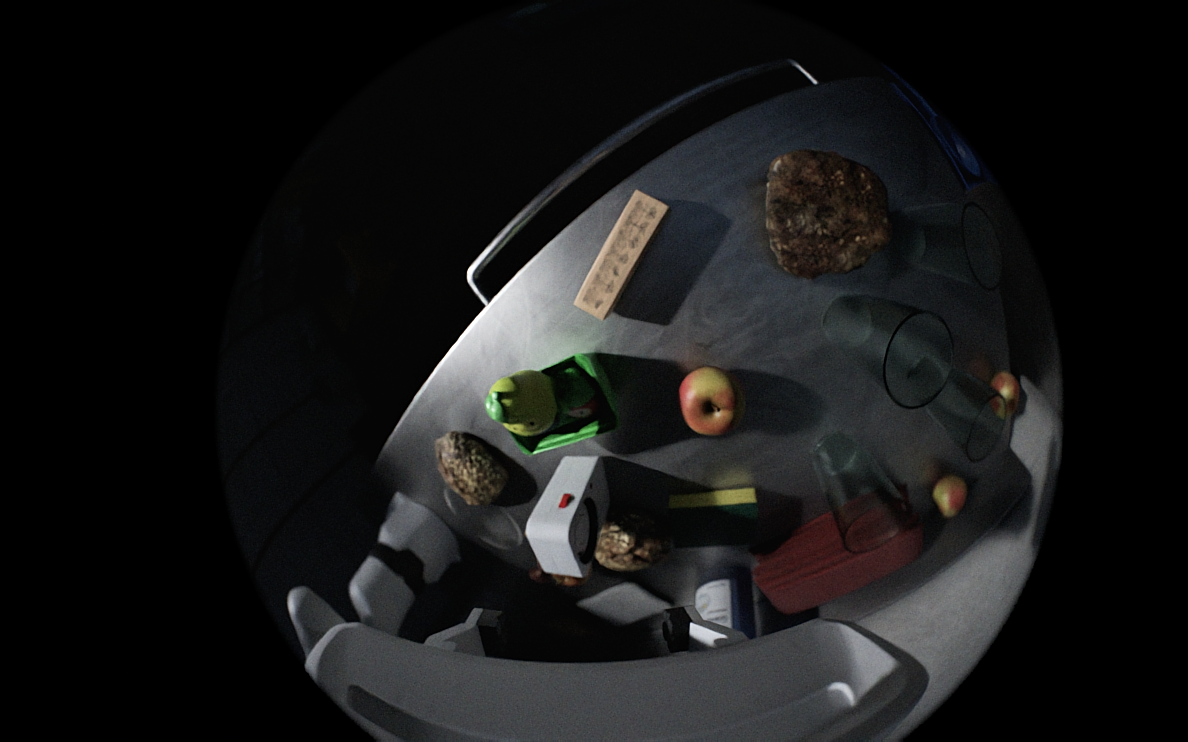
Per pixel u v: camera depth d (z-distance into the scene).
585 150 0.887
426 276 1.172
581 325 0.296
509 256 1.102
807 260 0.217
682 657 0.084
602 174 0.927
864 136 0.163
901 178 0.173
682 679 0.072
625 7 0.439
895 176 0.175
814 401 0.294
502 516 0.441
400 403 1.526
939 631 0.199
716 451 0.336
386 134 0.798
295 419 0.915
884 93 0.115
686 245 0.250
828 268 0.219
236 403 0.494
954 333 0.227
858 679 0.052
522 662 0.076
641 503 0.384
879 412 0.286
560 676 0.071
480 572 0.545
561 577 0.406
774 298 0.258
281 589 0.436
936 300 0.220
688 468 0.351
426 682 0.052
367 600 0.292
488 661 0.072
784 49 0.507
